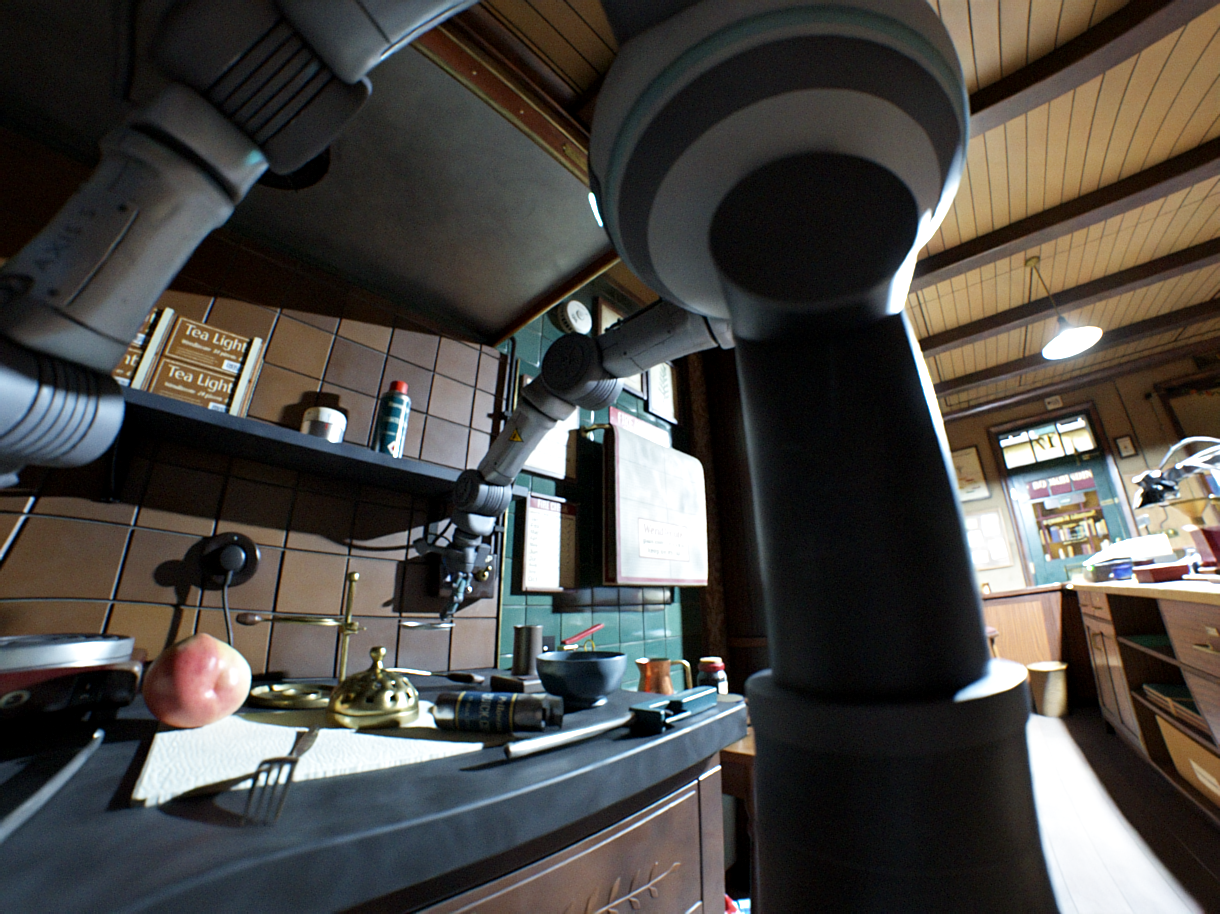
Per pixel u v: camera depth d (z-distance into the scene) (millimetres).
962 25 1228
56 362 156
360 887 175
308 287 718
